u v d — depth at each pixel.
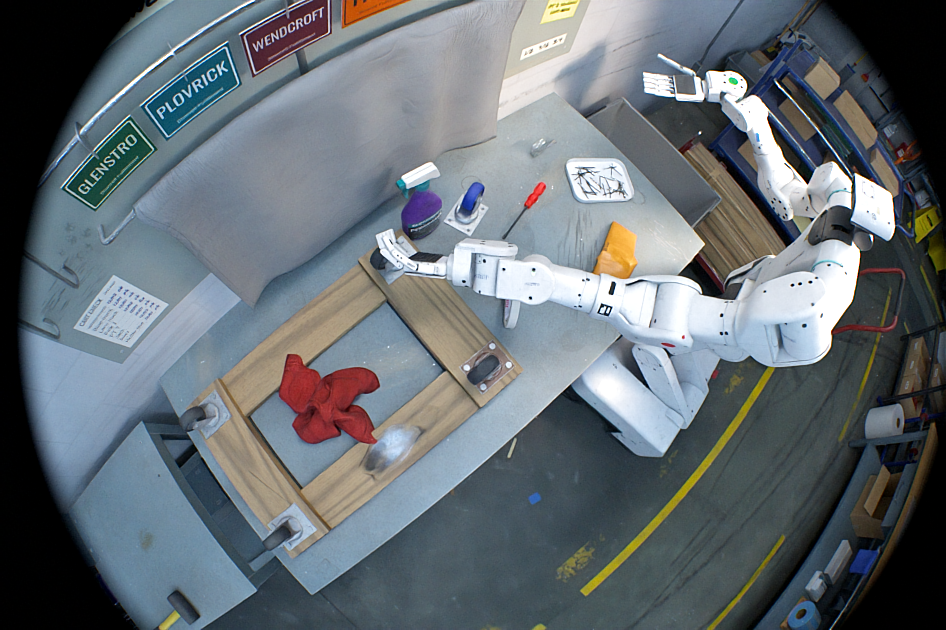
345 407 0.912
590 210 1.177
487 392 0.967
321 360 0.981
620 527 1.803
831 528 1.688
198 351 0.935
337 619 1.518
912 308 2.619
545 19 0.830
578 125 1.253
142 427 0.854
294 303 1.003
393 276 0.996
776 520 1.903
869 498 1.584
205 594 0.768
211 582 0.784
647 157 1.693
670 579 1.759
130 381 0.781
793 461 2.006
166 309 0.721
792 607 1.538
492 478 1.791
